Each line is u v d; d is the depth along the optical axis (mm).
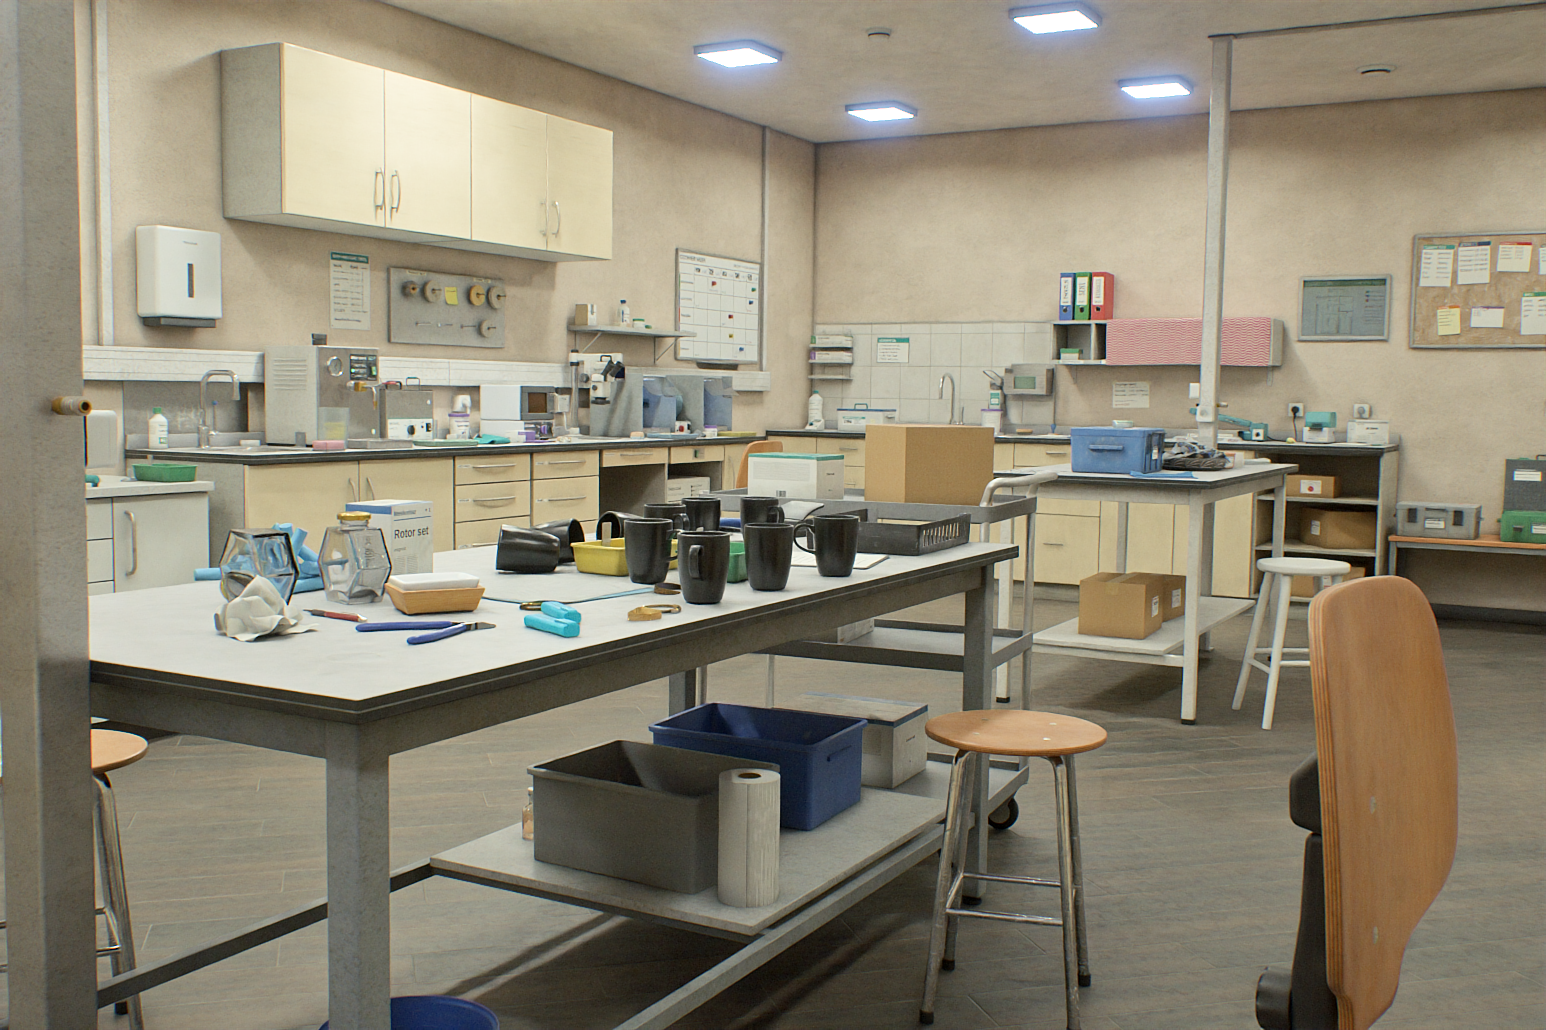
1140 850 3754
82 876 1771
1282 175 8135
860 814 3215
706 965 2961
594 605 2286
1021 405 8934
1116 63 7103
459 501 5823
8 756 1740
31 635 1704
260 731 1723
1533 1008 2808
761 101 8152
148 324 5223
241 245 5602
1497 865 3673
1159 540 7997
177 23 5306
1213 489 5320
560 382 7236
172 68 5298
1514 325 7622
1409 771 1375
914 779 3824
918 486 3610
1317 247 8071
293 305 5836
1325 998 1314
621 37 6721
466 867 2839
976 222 9006
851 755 3258
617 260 7695
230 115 5466
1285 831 3937
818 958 3006
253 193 5434
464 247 6566
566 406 7320
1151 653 5246
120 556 4584
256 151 5413
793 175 9265
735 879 2624
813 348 9589
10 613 1721
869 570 2790
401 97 5837
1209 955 3052
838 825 3131
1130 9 6112
